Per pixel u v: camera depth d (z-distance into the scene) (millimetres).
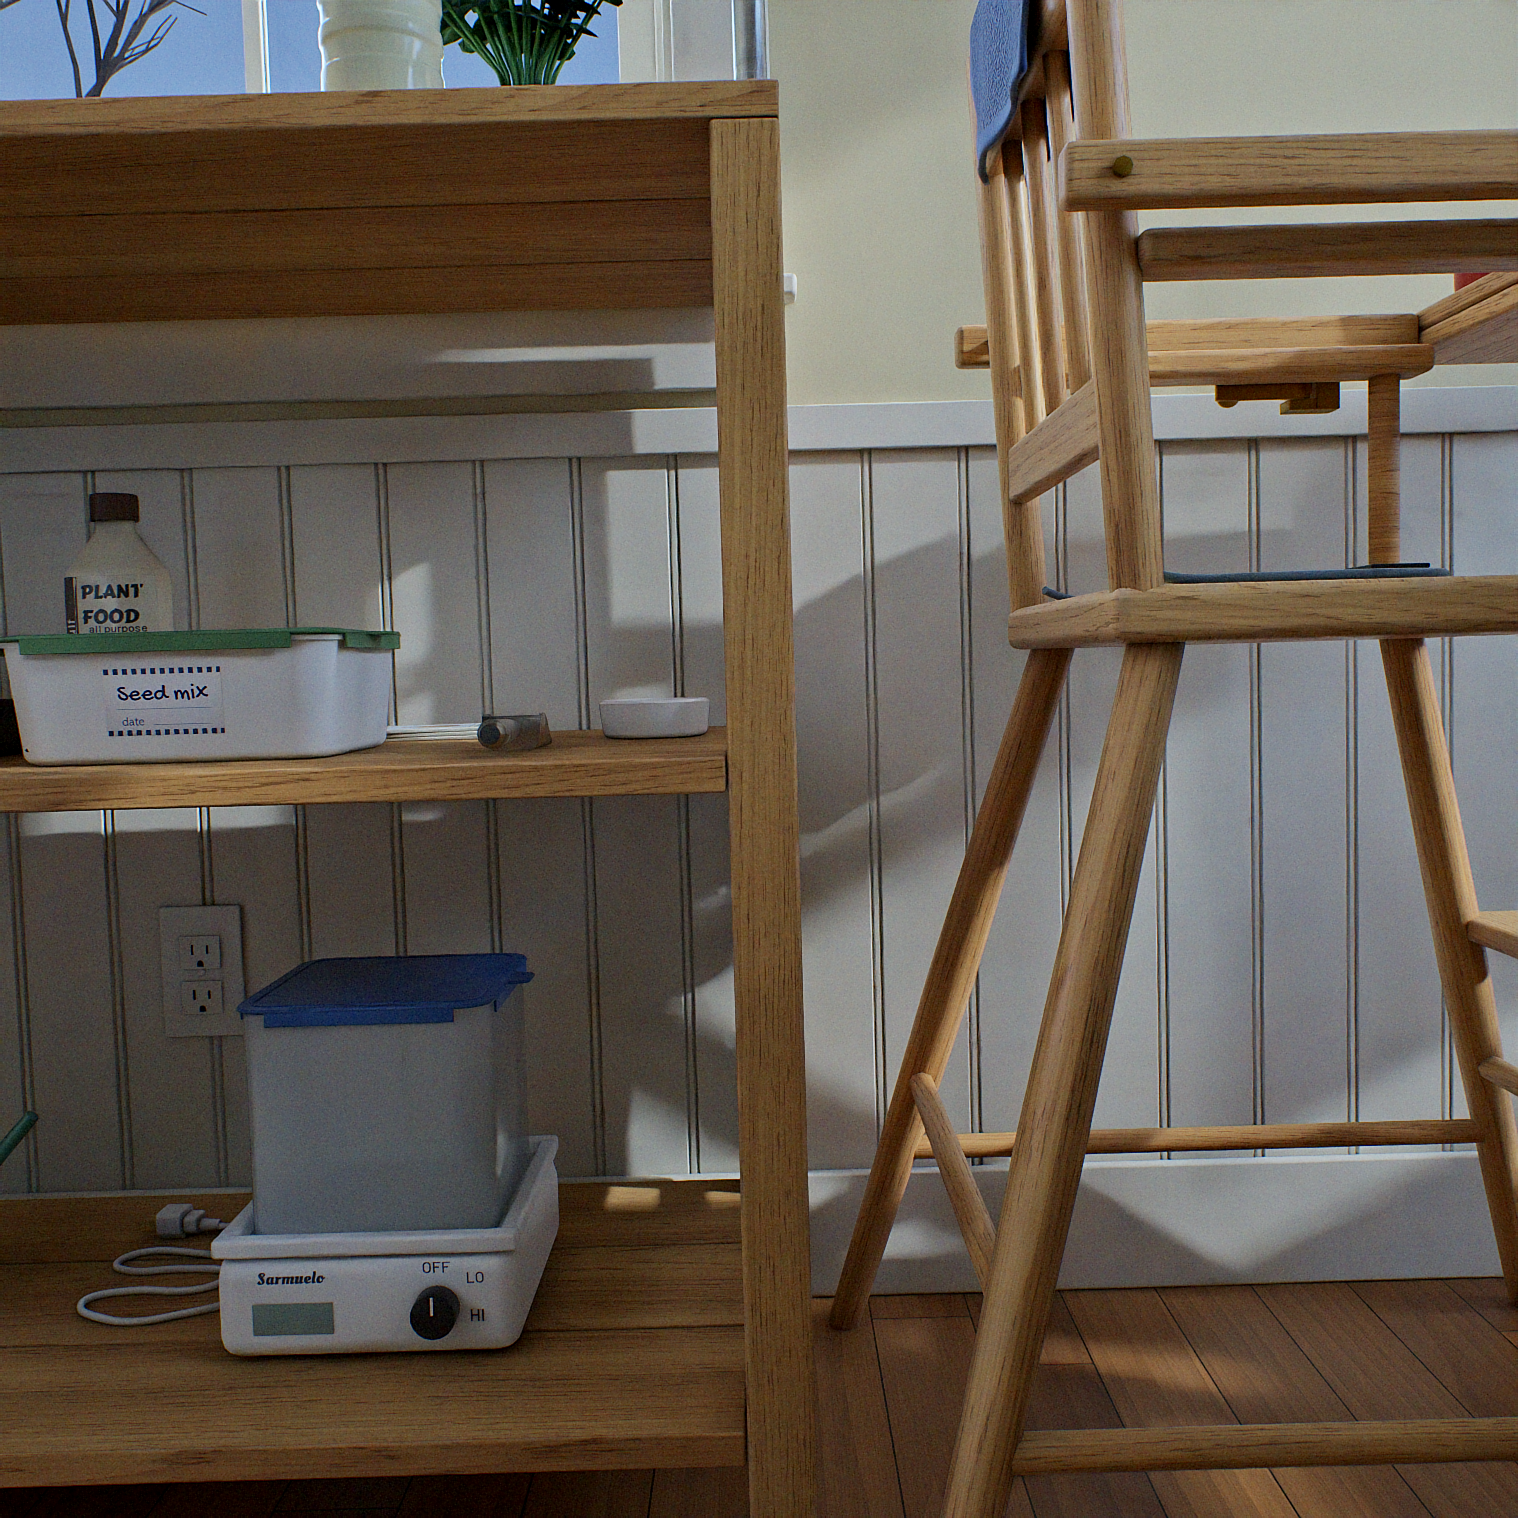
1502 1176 1151
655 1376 874
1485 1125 1141
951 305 1209
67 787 785
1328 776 1235
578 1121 1250
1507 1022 1248
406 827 1234
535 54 1028
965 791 1237
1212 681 1230
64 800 785
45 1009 1242
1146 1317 1194
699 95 764
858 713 1230
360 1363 901
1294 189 694
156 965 1241
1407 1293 1225
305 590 1222
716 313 771
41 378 1197
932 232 1206
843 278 1208
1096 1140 1146
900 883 1239
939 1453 999
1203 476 1219
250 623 1224
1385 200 707
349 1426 826
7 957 1240
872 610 1227
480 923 1239
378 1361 903
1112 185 693
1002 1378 697
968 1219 828
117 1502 967
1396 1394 1060
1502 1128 1137
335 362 1197
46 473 1215
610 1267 1035
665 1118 1250
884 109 1200
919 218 1205
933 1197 1243
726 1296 982
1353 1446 698
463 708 1228
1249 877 1240
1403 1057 1249
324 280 1058
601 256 1017
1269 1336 1155
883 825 1236
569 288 1099
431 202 890
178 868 1236
